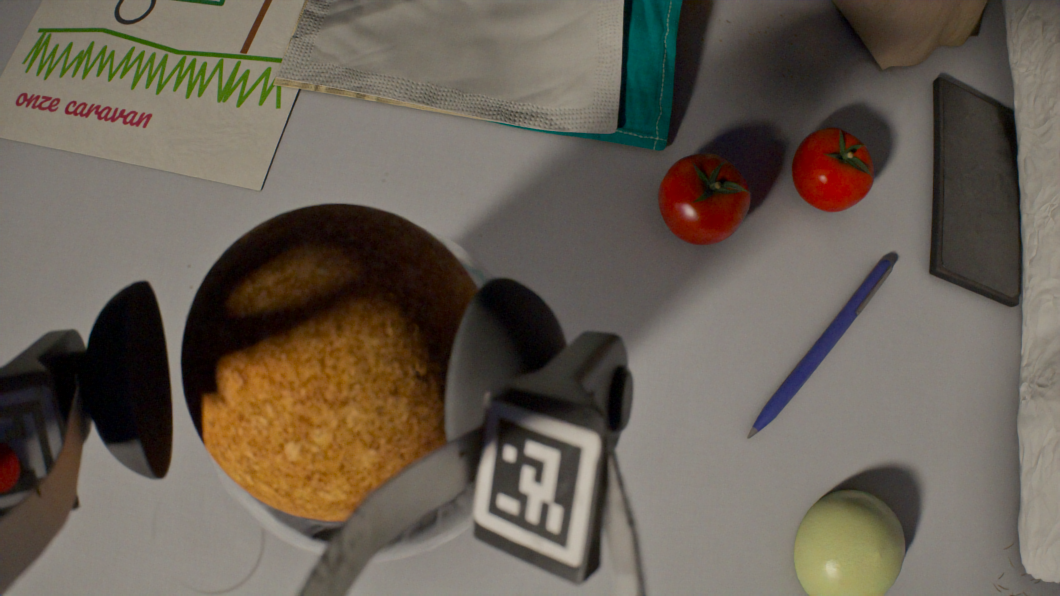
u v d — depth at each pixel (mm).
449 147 353
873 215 381
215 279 120
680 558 315
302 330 111
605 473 85
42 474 87
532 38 370
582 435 82
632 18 355
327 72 351
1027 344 368
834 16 419
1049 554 304
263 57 351
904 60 409
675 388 337
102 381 103
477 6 374
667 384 337
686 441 331
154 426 132
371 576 294
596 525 82
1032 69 383
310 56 352
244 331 111
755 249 363
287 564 289
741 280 357
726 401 339
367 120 350
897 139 400
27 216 309
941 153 392
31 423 86
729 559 318
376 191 341
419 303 121
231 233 325
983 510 344
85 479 282
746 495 328
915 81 416
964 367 365
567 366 97
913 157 398
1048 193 362
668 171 339
